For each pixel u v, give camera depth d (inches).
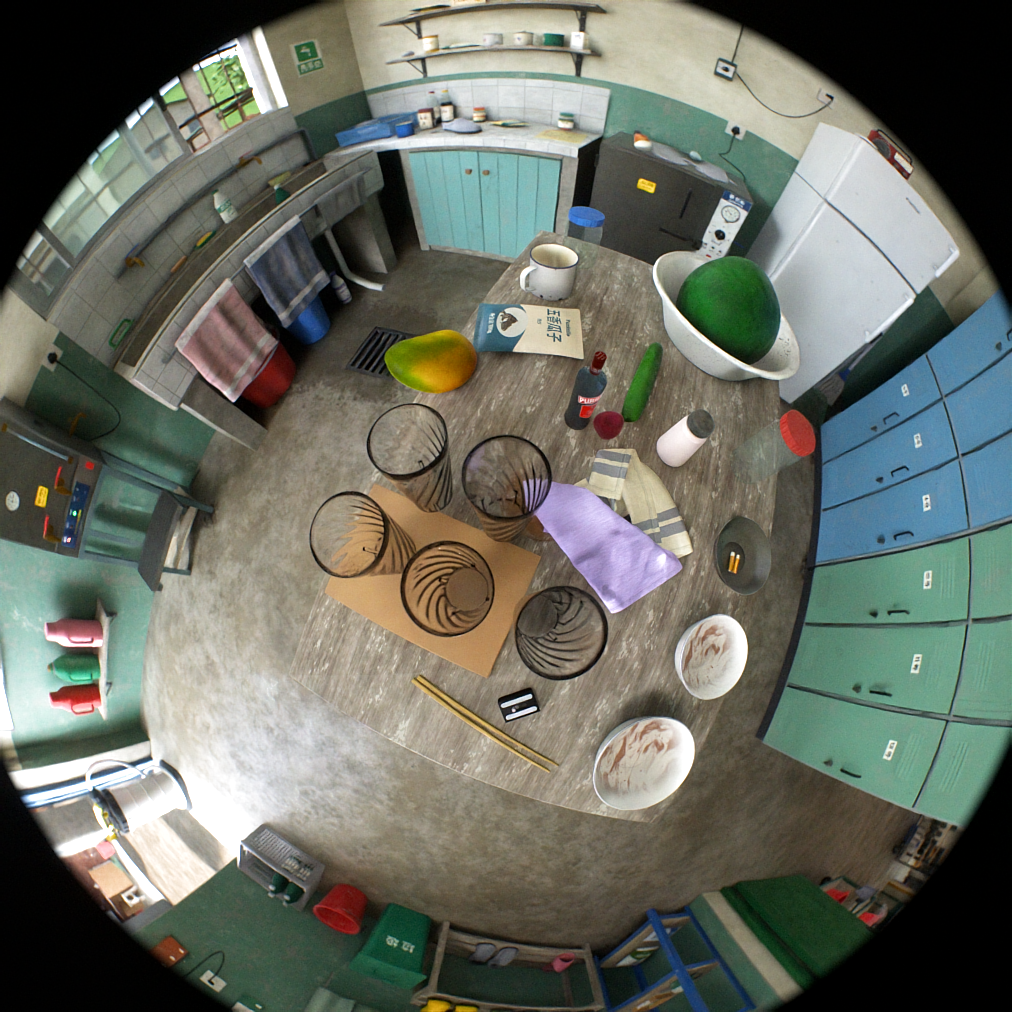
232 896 17.63
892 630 20.44
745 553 17.16
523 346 19.27
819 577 39.62
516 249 54.33
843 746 20.21
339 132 29.15
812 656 34.57
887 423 27.23
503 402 19.45
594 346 20.36
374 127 28.60
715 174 23.50
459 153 33.34
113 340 20.00
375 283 57.10
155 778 30.05
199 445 49.76
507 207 44.19
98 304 13.40
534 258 19.60
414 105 29.04
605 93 20.38
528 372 19.90
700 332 16.25
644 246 40.64
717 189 23.85
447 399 19.57
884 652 20.58
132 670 38.36
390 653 16.60
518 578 17.19
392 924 26.78
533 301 21.32
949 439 13.15
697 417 14.51
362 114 29.22
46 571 15.67
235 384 36.47
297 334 51.86
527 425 19.11
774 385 20.00
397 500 18.13
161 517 34.34
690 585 17.07
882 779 10.96
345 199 32.96
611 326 20.79
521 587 17.09
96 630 26.18
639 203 32.82
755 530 16.61
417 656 16.57
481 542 17.59
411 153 33.94
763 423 19.22
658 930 24.13
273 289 33.42
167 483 42.70
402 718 15.84
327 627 16.88
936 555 15.29
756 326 13.65
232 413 41.80
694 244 34.81
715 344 16.01
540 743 15.50
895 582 22.28
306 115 20.09
